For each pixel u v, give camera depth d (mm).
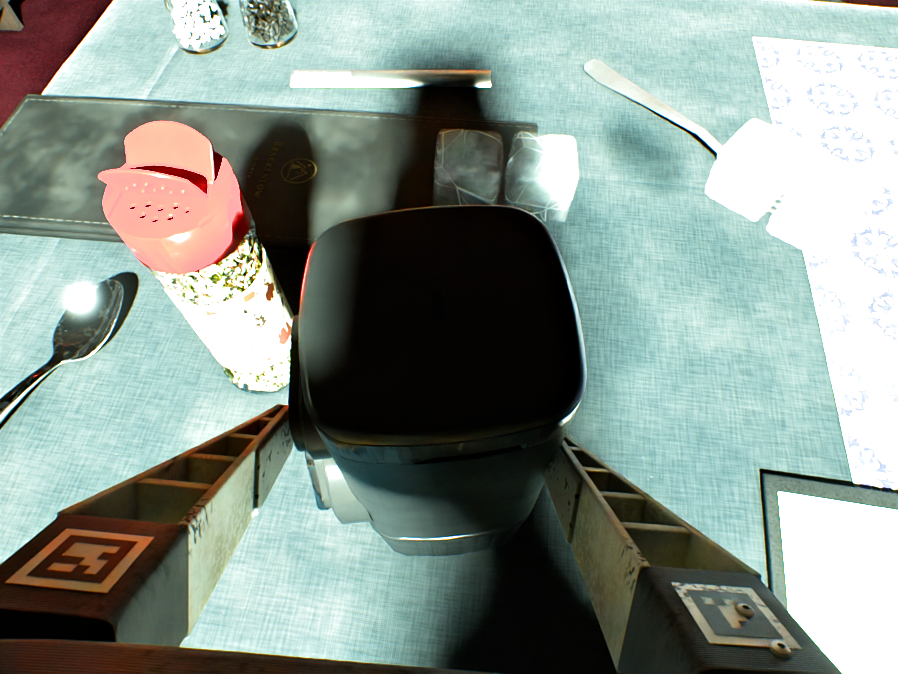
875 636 234
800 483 268
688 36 454
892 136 391
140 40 466
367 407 125
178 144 200
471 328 135
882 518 258
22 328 326
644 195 368
